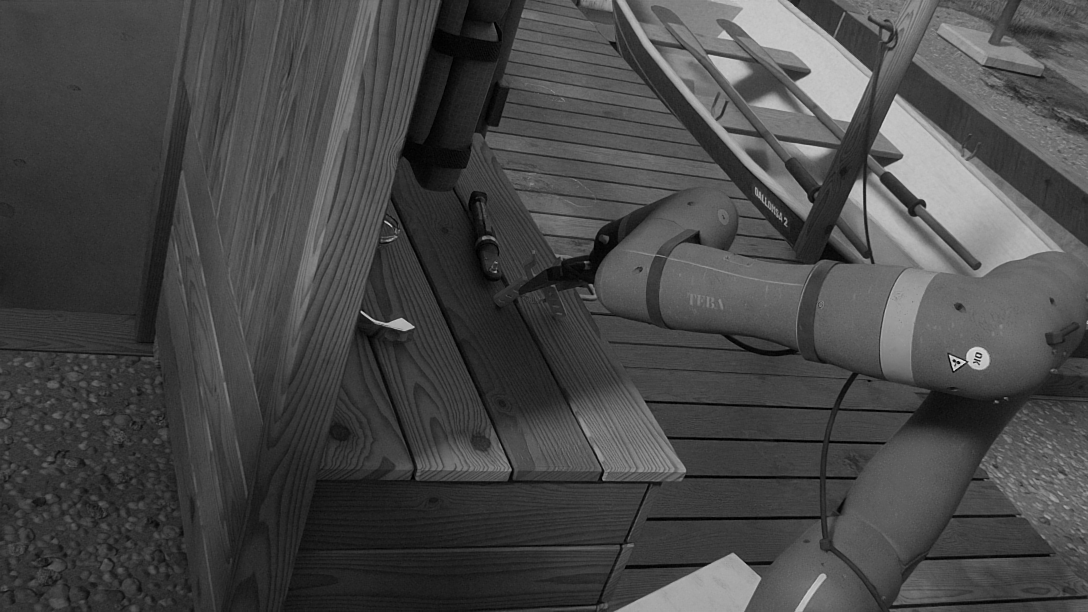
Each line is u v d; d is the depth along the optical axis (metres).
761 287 1.378
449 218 2.026
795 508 2.574
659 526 2.382
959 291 1.254
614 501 1.624
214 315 1.813
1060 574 2.671
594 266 1.699
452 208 2.060
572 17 5.035
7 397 2.132
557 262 1.804
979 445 1.475
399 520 1.511
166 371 2.189
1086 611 2.583
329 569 1.518
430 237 1.951
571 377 1.732
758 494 2.575
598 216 3.490
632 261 1.466
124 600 1.841
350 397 1.537
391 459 1.459
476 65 1.231
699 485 2.538
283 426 1.304
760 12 5.897
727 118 4.795
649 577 2.247
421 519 1.522
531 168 3.628
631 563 2.264
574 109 4.149
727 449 2.683
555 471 1.545
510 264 1.957
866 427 2.950
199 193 1.998
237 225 1.603
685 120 4.637
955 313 1.241
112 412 2.175
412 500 1.499
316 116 1.271
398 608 1.601
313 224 1.214
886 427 2.979
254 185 1.524
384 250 1.872
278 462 1.329
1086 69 7.360
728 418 2.792
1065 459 3.129
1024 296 1.237
